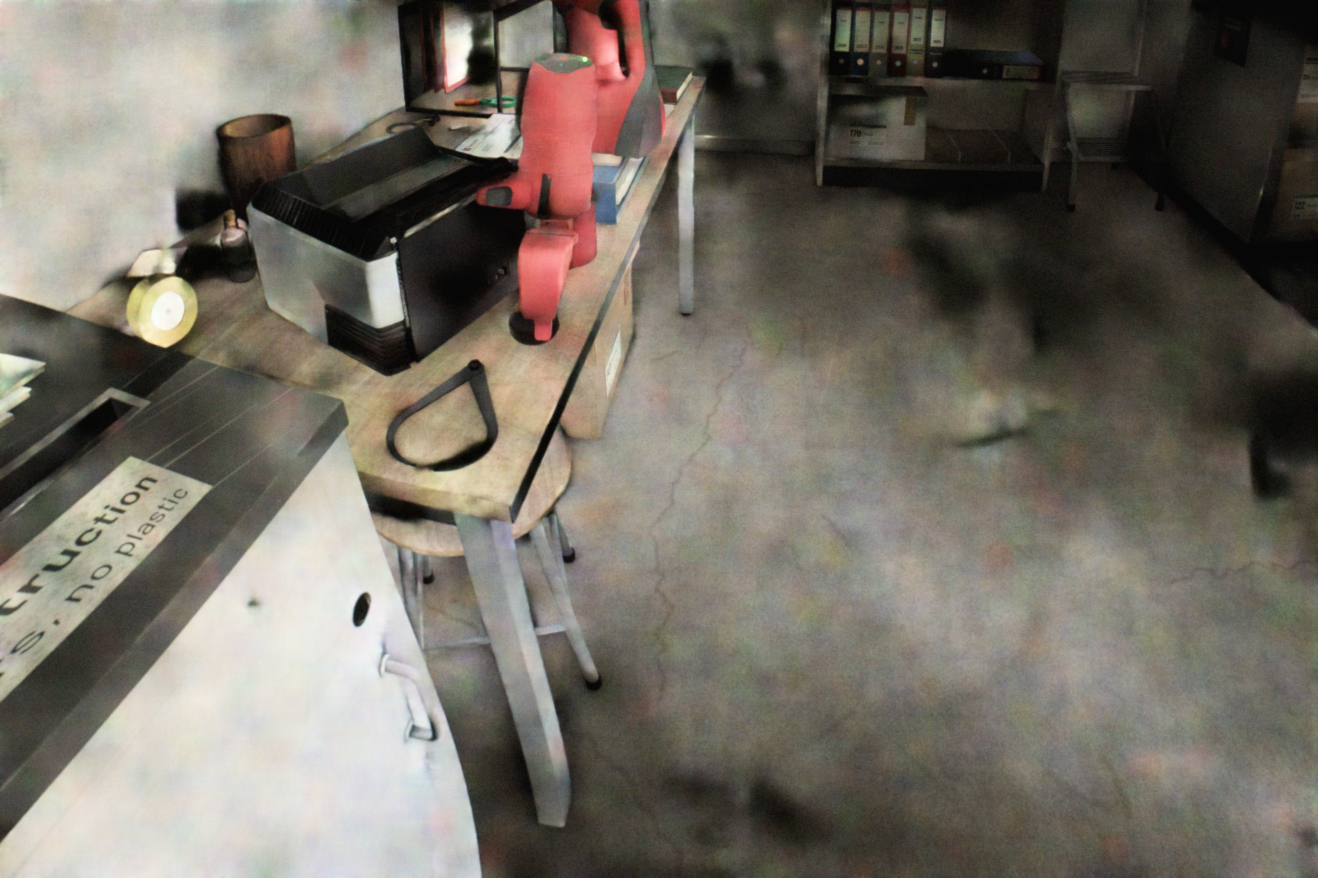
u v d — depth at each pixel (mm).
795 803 706
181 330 659
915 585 1096
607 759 755
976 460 1419
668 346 1839
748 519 1266
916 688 879
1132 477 1314
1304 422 1381
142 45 825
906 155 2906
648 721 821
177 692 255
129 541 275
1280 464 1264
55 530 275
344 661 377
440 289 725
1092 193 2851
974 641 961
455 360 709
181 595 257
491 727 781
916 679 896
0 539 270
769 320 1978
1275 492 1186
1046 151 2848
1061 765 735
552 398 666
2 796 202
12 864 211
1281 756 735
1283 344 1712
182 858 265
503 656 587
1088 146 2754
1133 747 749
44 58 659
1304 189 2108
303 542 361
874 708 847
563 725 800
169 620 249
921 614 1029
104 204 744
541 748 625
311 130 1230
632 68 884
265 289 738
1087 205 2736
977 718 815
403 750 431
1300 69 2022
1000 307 2037
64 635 235
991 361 1778
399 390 649
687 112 1600
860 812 694
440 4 1498
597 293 866
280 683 316
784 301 2078
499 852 644
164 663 249
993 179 2887
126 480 310
